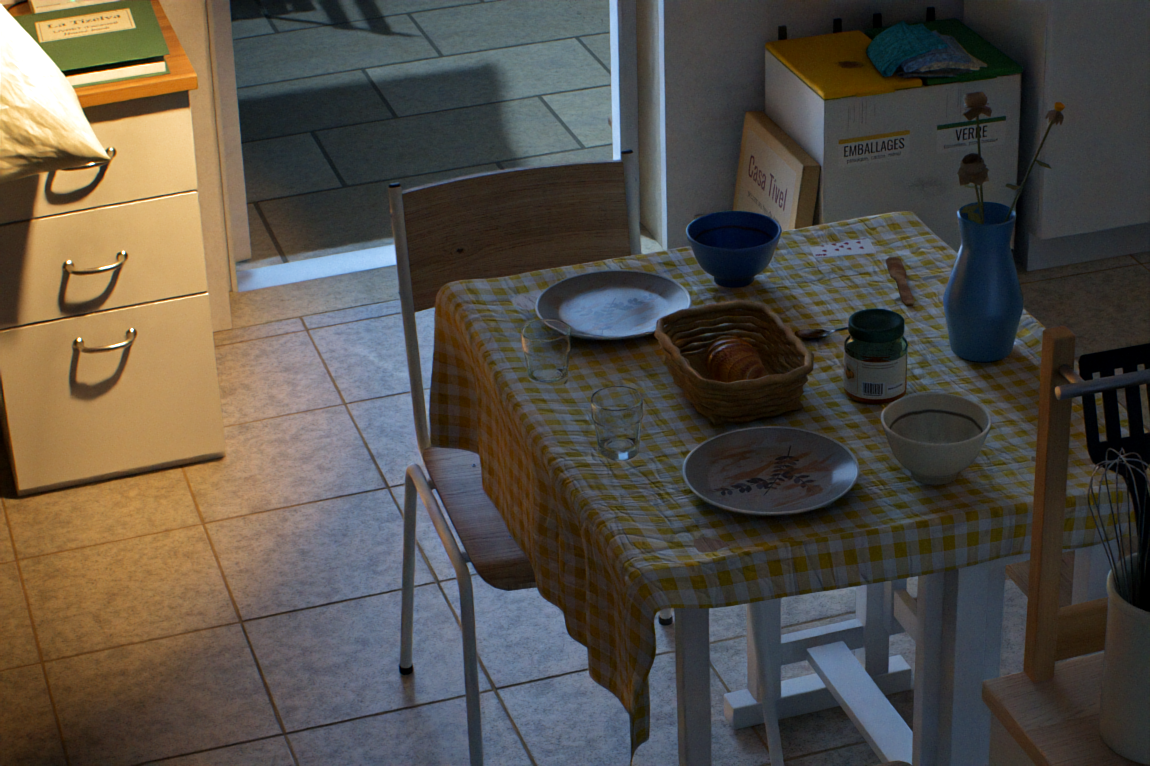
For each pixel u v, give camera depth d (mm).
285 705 3898
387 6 6668
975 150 5072
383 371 4859
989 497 2977
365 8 6656
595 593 2973
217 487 4470
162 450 4486
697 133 5227
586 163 3697
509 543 3465
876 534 2895
